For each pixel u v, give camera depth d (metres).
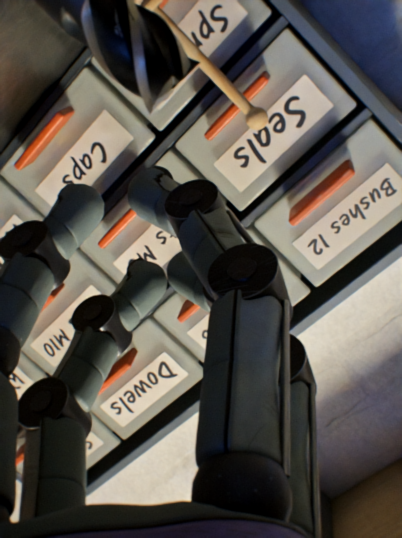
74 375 0.189
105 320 0.199
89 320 0.201
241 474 0.110
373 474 0.678
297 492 0.145
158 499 0.749
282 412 0.125
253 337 0.132
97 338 0.197
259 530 0.102
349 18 0.502
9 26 0.250
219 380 0.124
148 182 0.181
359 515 0.645
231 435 0.116
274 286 0.140
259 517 0.105
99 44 0.090
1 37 0.252
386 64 0.511
